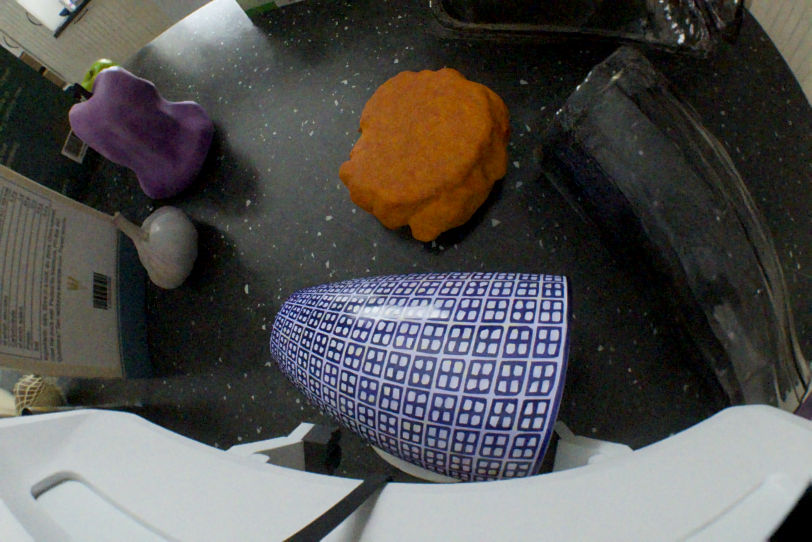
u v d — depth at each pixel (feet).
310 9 1.016
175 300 0.762
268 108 0.890
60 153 1.080
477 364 0.266
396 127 0.580
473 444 0.235
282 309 0.474
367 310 0.374
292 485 0.173
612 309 0.440
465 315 0.309
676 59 0.526
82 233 0.669
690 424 0.277
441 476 0.390
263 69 0.969
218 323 0.693
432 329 0.312
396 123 0.584
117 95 0.636
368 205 0.567
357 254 0.646
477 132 0.502
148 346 0.735
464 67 0.722
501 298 0.311
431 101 0.568
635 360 0.387
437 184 0.501
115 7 4.915
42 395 0.665
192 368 0.671
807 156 0.267
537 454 0.203
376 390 0.305
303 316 0.427
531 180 0.578
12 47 4.449
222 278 0.735
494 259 0.553
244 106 0.932
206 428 0.599
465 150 0.500
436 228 0.528
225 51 1.101
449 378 0.270
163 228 0.677
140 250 0.665
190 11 2.295
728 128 0.424
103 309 0.647
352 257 0.647
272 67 0.957
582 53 0.628
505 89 0.666
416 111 0.574
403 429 0.278
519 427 0.219
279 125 0.849
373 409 0.303
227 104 0.967
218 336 0.681
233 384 0.623
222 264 0.749
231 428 0.583
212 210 0.824
